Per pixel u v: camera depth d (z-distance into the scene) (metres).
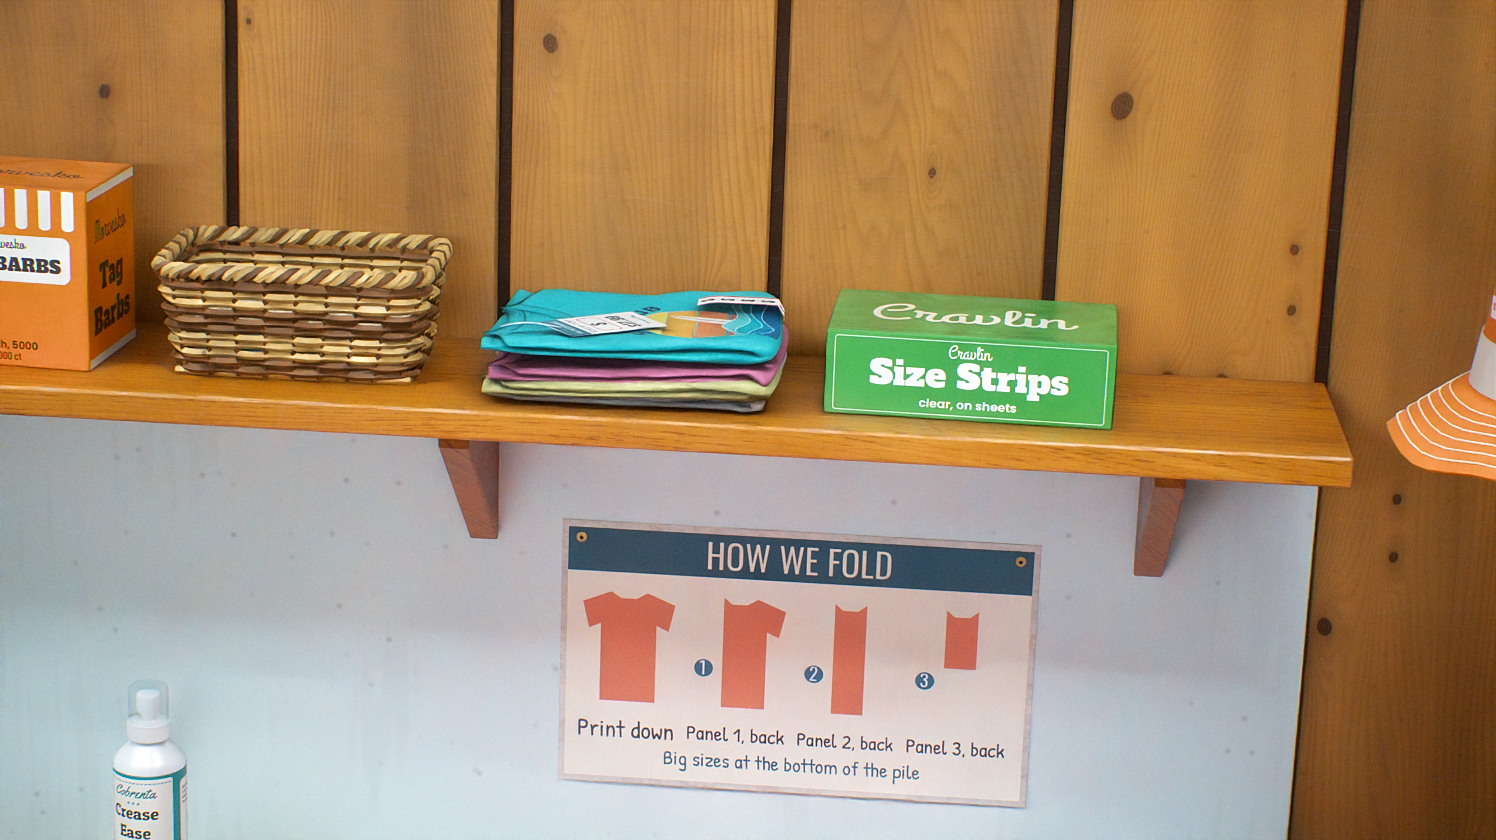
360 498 2.371
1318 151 2.265
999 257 2.305
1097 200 2.288
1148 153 2.276
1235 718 2.361
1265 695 2.354
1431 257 2.279
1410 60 2.242
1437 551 2.338
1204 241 2.290
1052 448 2.131
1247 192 2.277
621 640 2.381
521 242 2.332
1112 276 2.302
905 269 2.313
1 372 2.213
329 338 2.199
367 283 2.178
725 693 2.386
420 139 2.317
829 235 2.311
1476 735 2.374
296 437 2.362
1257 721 2.360
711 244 2.321
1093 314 2.229
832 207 2.305
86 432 2.375
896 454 2.142
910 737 2.383
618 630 2.379
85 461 2.381
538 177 2.318
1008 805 2.392
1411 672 2.365
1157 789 2.381
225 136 2.331
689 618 2.372
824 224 2.309
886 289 2.319
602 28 2.284
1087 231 2.295
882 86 2.278
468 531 2.360
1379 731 2.380
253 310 2.194
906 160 2.291
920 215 2.302
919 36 2.266
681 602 2.369
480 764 2.421
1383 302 2.291
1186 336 2.310
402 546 2.379
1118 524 2.327
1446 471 1.909
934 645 2.362
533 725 2.409
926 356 2.163
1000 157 2.285
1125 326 2.312
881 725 2.383
